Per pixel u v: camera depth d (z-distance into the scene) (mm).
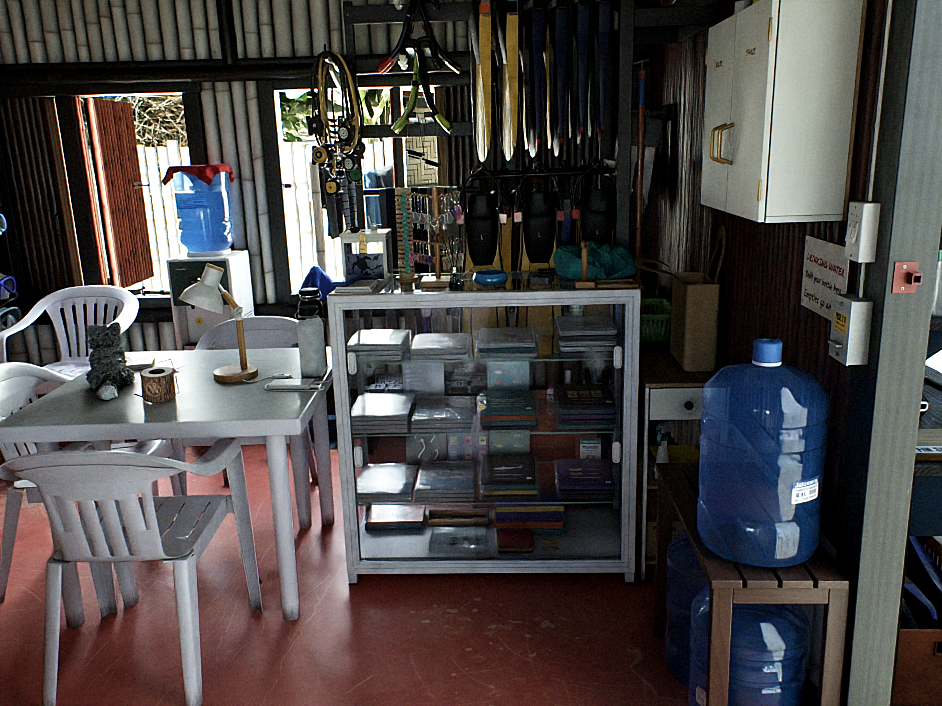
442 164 4406
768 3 1701
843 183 1760
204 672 2455
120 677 2448
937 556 2460
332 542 3223
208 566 3072
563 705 2262
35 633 2689
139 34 4224
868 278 1676
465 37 4161
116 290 4481
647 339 3323
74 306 4524
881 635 1791
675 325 2961
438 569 2873
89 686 2414
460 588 2863
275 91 4277
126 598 2818
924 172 1547
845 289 1778
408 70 3922
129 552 2354
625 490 2771
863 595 1769
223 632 2652
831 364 1907
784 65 1706
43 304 4427
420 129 3827
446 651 2514
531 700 2286
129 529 2223
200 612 2771
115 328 2853
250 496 3674
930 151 1538
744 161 1880
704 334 2772
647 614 2677
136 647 2591
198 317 4258
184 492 3320
